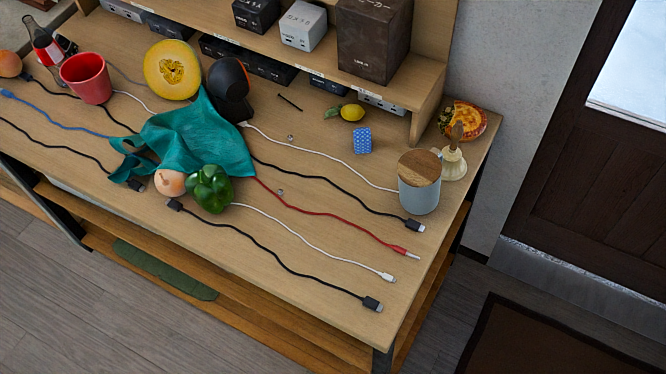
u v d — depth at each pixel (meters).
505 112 1.345
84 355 1.846
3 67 1.434
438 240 1.174
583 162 1.540
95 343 1.867
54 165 1.323
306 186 1.260
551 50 1.145
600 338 1.804
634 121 1.344
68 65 1.377
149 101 1.419
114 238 1.964
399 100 1.202
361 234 1.189
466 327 1.842
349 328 1.081
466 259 1.973
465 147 1.300
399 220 1.203
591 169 1.546
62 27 1.585
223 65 1.263
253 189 1.262
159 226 1.221
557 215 1.776
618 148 1.440
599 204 1.639
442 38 1.204
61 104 1.426
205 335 1.865
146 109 1.402
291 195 1.249
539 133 1.342
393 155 1.296
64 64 1.366
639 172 1.467
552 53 1.149
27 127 1.390
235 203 1.240
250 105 1.358
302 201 1.240
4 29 1.561
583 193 1.637
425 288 1.456
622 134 1.387
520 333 1.817
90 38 1.555
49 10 1.596
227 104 1.306
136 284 1.975
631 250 1.728
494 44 1.205
